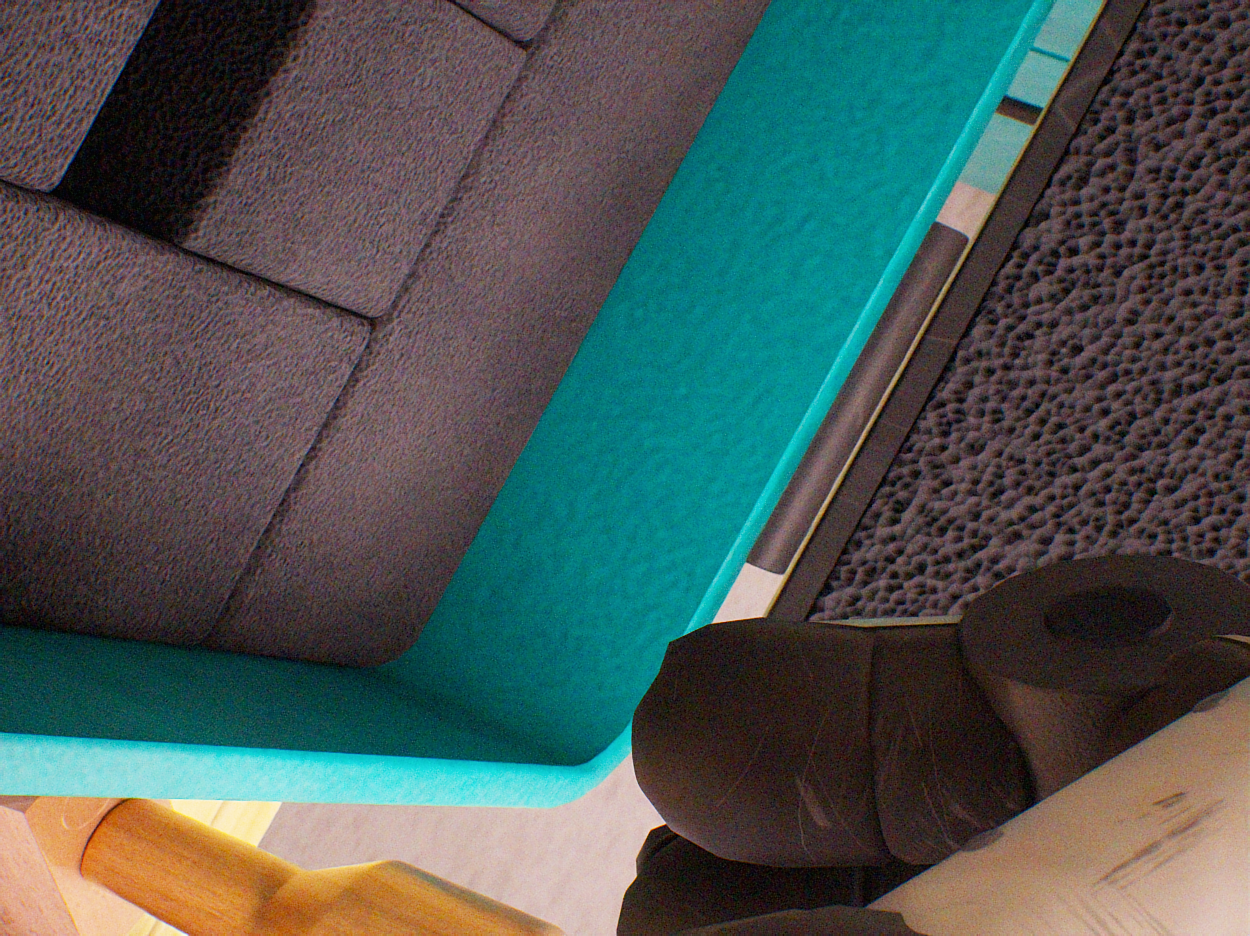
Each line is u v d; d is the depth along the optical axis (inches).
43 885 19.93
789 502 18.62
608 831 75.48
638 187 18.33
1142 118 18.59
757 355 18.54
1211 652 8.63
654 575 18.55
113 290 13.89
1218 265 18.49
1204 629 8.80
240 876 19.61
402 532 17.84
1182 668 8.60
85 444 14.33
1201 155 18.53
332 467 16.66
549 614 18.70
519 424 18.53
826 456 18.61
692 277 18.71
